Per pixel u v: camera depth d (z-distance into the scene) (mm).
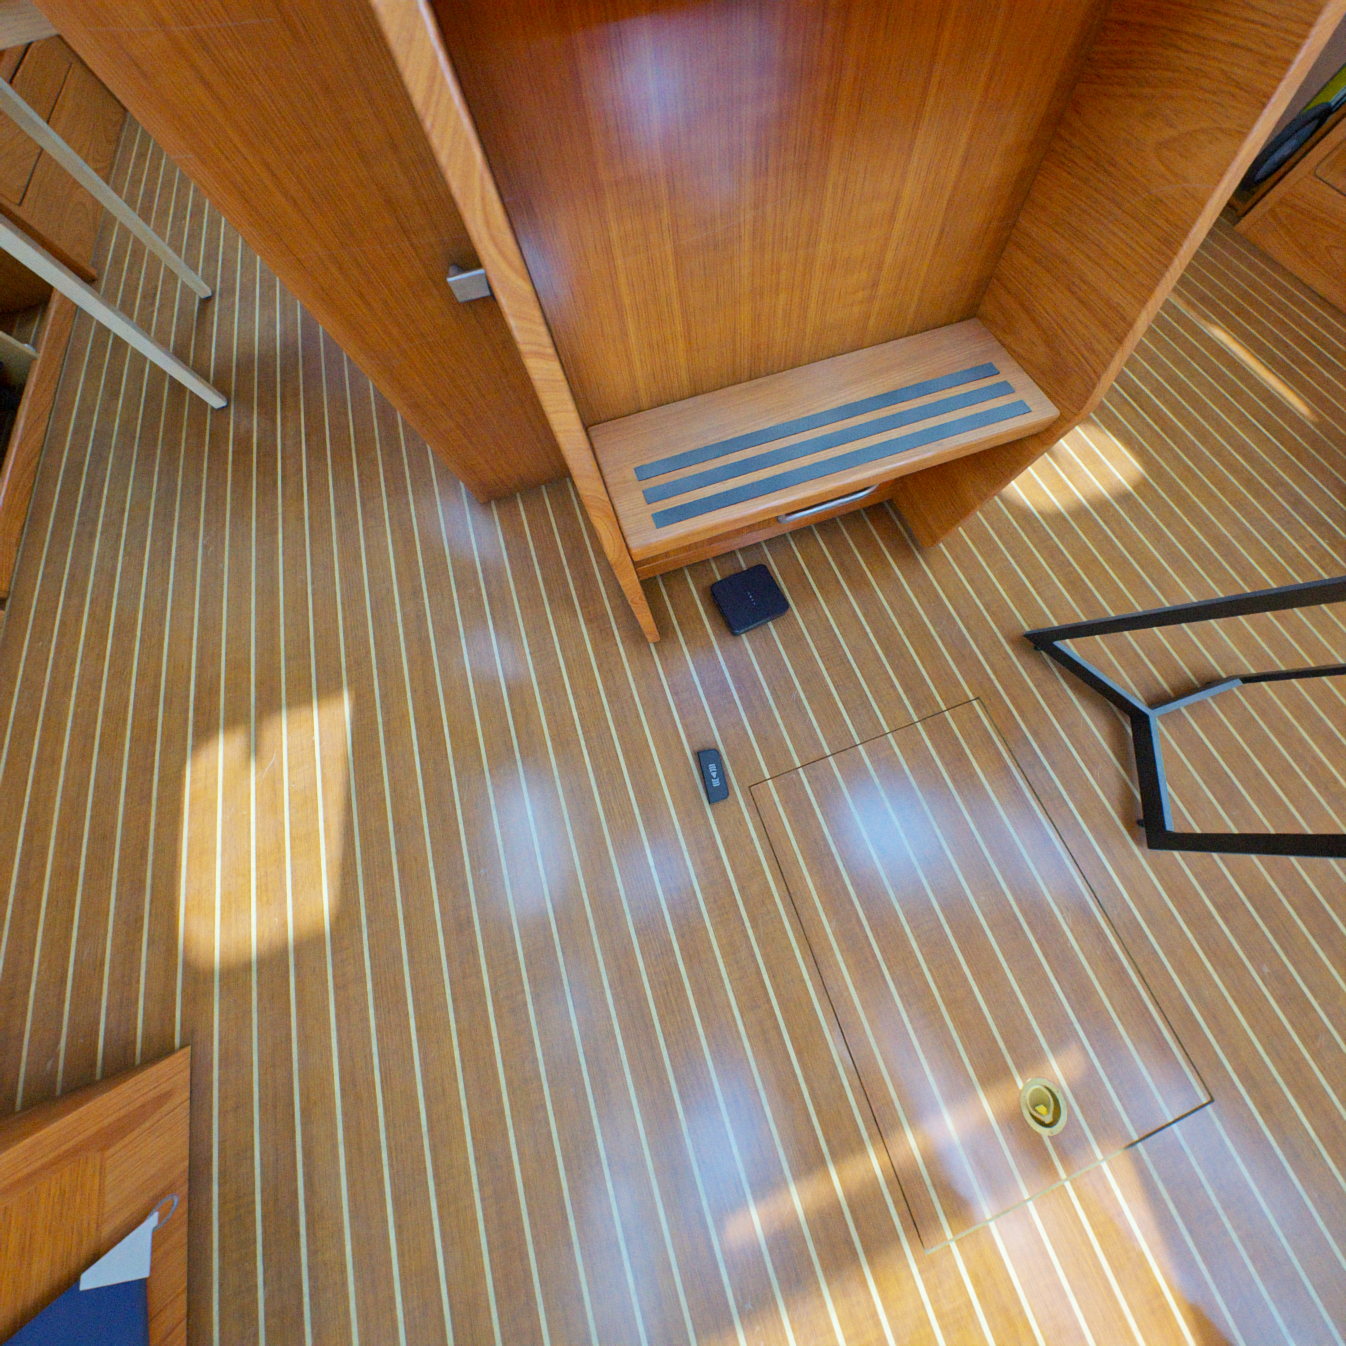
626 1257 379
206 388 709
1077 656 523
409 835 502
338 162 295
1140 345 747
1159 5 235
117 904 483
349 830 505
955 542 619
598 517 277
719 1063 424
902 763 518
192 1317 369
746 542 598
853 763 519
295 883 487
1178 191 255
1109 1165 391
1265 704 531
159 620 605
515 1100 418
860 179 287
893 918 464
